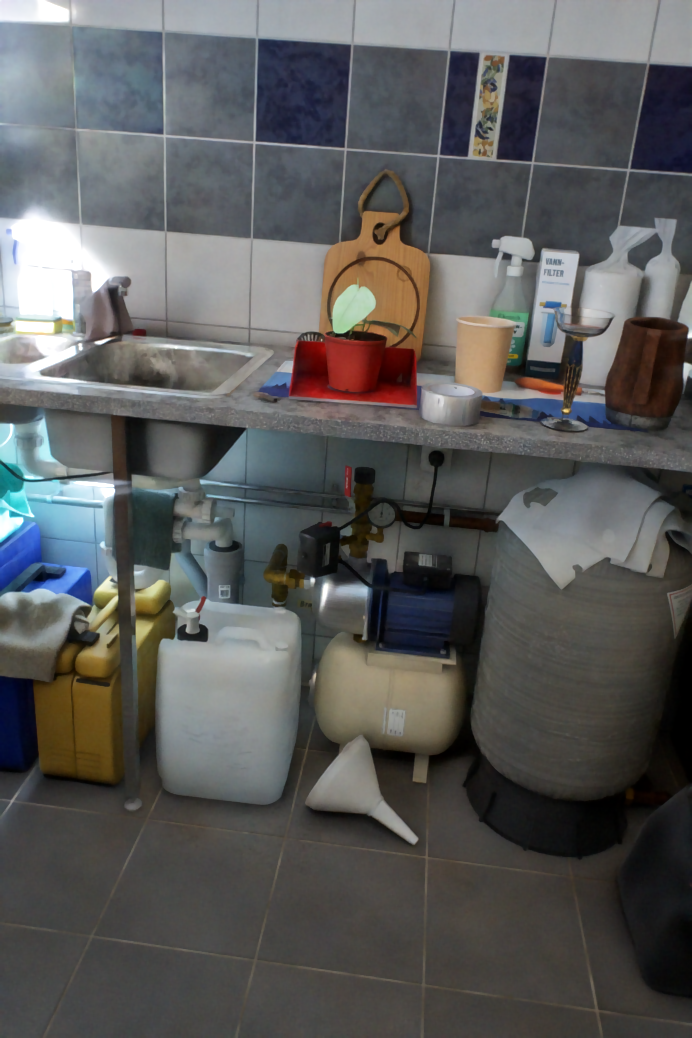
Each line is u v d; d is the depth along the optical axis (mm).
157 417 1393
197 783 1796
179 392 1439
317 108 1747
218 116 1774
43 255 1923
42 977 1400
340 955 1482
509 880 1673
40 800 1789
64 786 1834
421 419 1401
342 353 1493
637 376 1407
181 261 1894
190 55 1736
